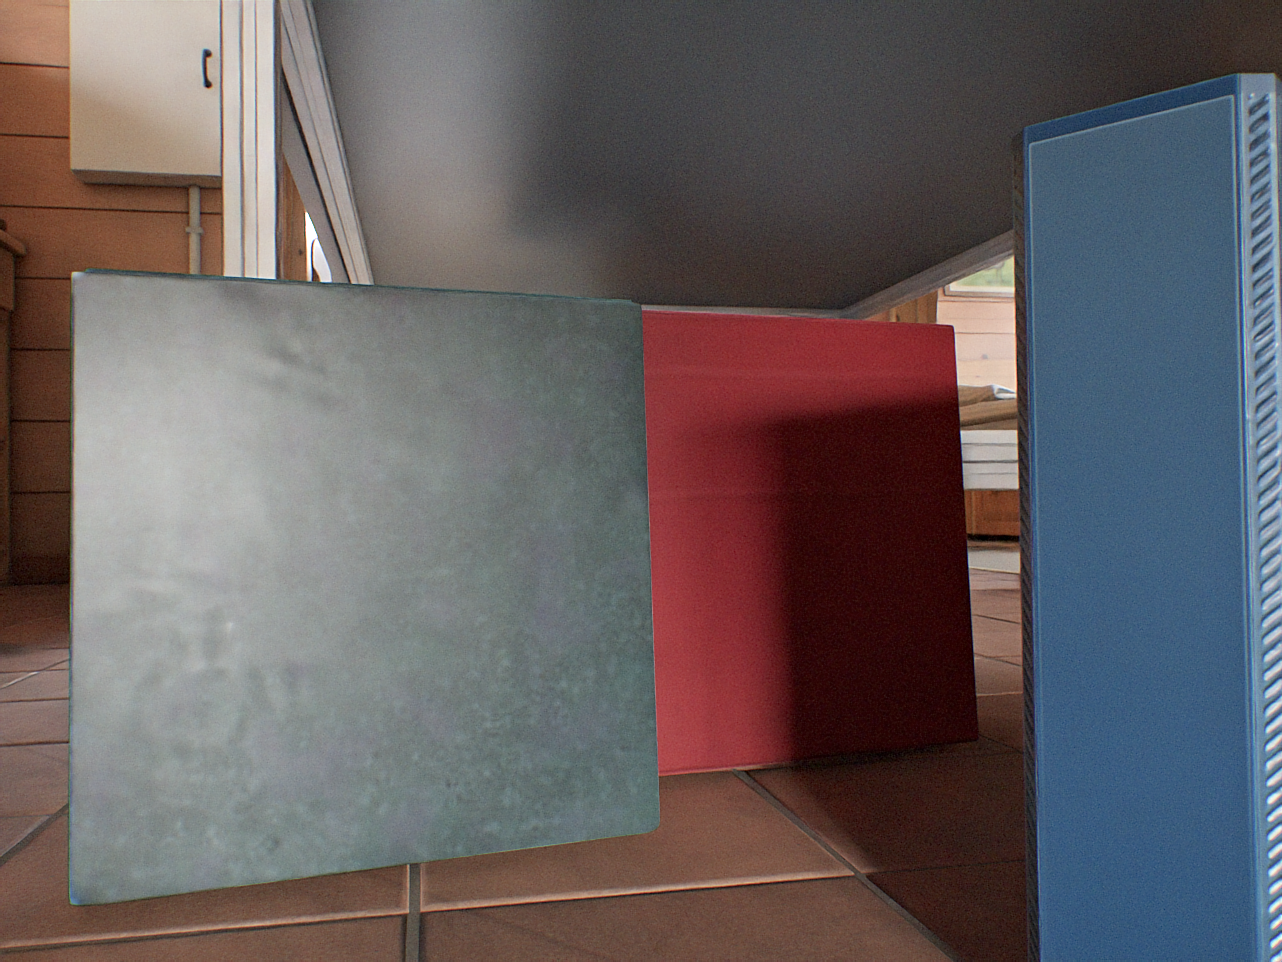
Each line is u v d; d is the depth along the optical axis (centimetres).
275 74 79.4
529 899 47.9
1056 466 34.3
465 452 52.8
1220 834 31.0
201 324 48.9
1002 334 597.0
